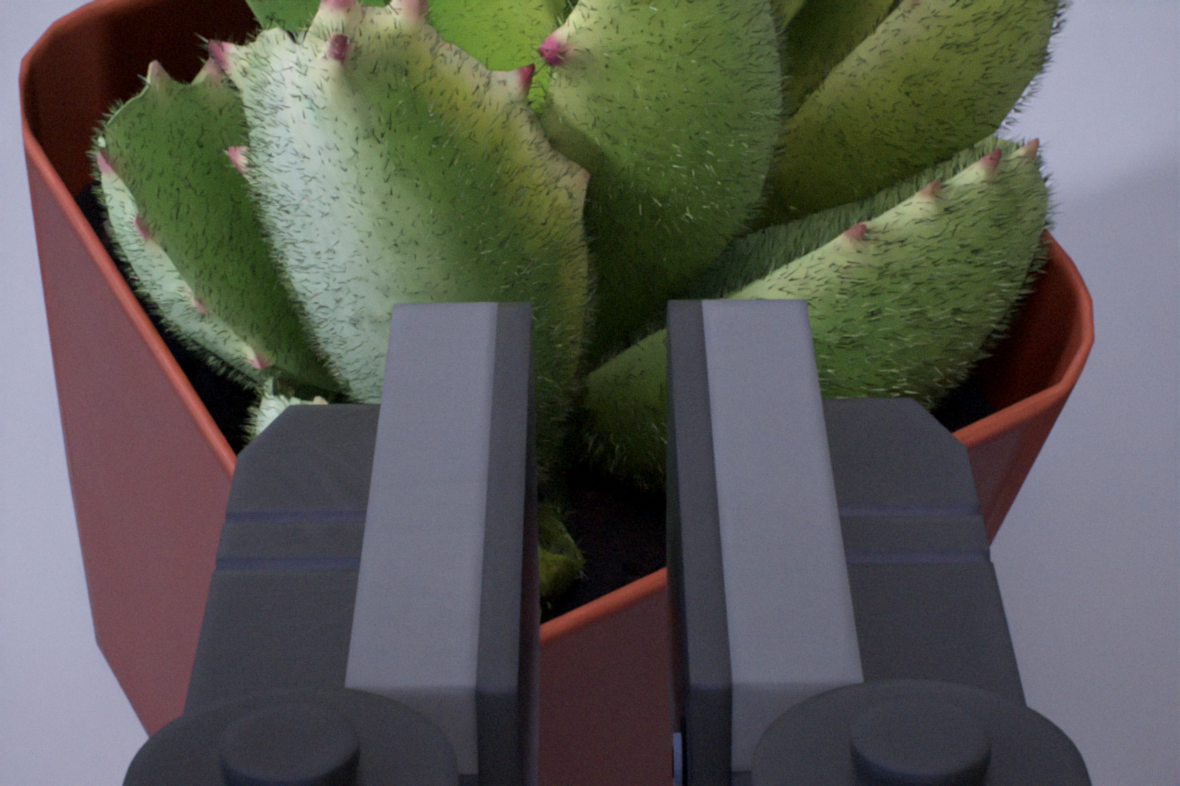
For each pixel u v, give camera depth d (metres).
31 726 0.243
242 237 0.188
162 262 0.180
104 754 0.242
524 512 0.129
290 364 0.185
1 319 0.267
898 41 0.194
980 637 0.126
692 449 0.132
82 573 0.252
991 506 0.201
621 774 0.203
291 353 0.186
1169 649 0.259
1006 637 0.126
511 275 0.173
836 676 0.116
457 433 0.134
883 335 0.189
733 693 0.116
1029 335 0.205
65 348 0.210
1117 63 0.300
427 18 0.167
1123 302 0.282
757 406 0.136
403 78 0.166
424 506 0.128
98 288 0.193
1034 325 0.204
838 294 0.187
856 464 0.139
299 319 0.190
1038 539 0.265
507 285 0.172
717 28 0.171
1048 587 0.262
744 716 0.116
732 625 0.119
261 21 0.186
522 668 0.123
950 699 0.113
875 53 0.194
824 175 0.200
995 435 0.191
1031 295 0.203
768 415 0.135
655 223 0.182
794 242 0.201
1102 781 0.251
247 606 0.129
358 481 0.138
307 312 0.175
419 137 0.167
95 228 0.212
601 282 0.190
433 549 0.125
